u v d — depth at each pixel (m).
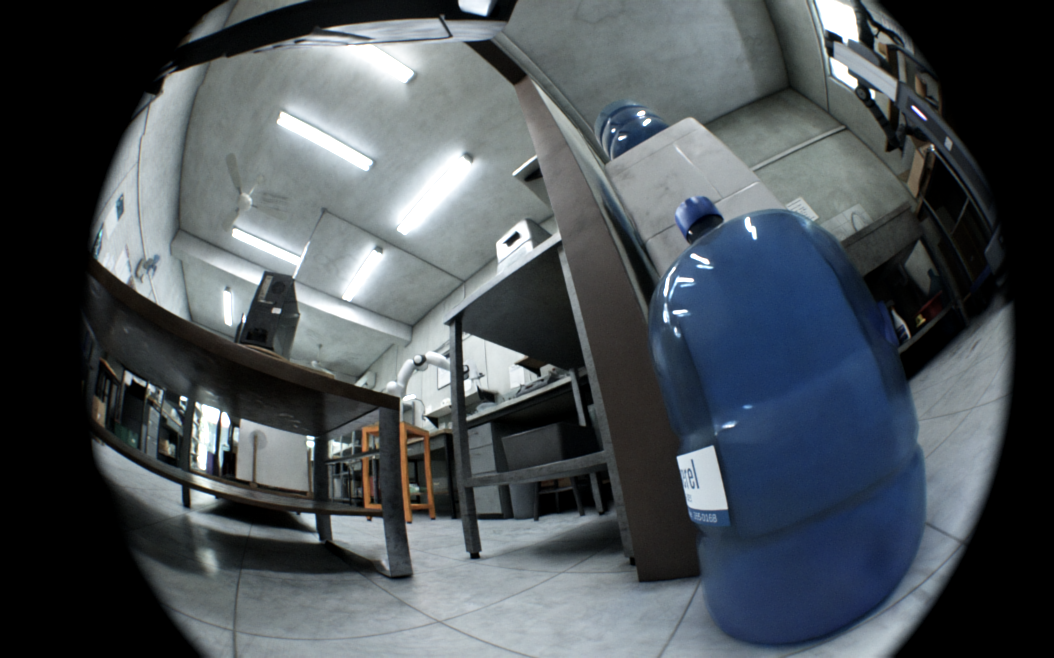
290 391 0.478
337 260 3.186
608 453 0.548
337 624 0.184
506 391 2.985
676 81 1.920
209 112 0.739
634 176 0.690
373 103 1.723
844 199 1.321
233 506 0.835
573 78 1.919
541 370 2.781
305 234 2.665
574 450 0.778
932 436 0.153
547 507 2.072
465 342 3.677
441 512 2.933
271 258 2.731
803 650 0.056
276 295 1.087
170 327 0.202
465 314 1.016
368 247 3.167
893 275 0.998
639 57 1.724
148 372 0.239
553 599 0.346
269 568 0.278
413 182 2.589
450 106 1.983
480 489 1.898
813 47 0.830
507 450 0.824
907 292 0.897
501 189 2.916
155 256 0.897
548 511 1.953
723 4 1.034
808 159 1.557
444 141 2.282
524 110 1.093
